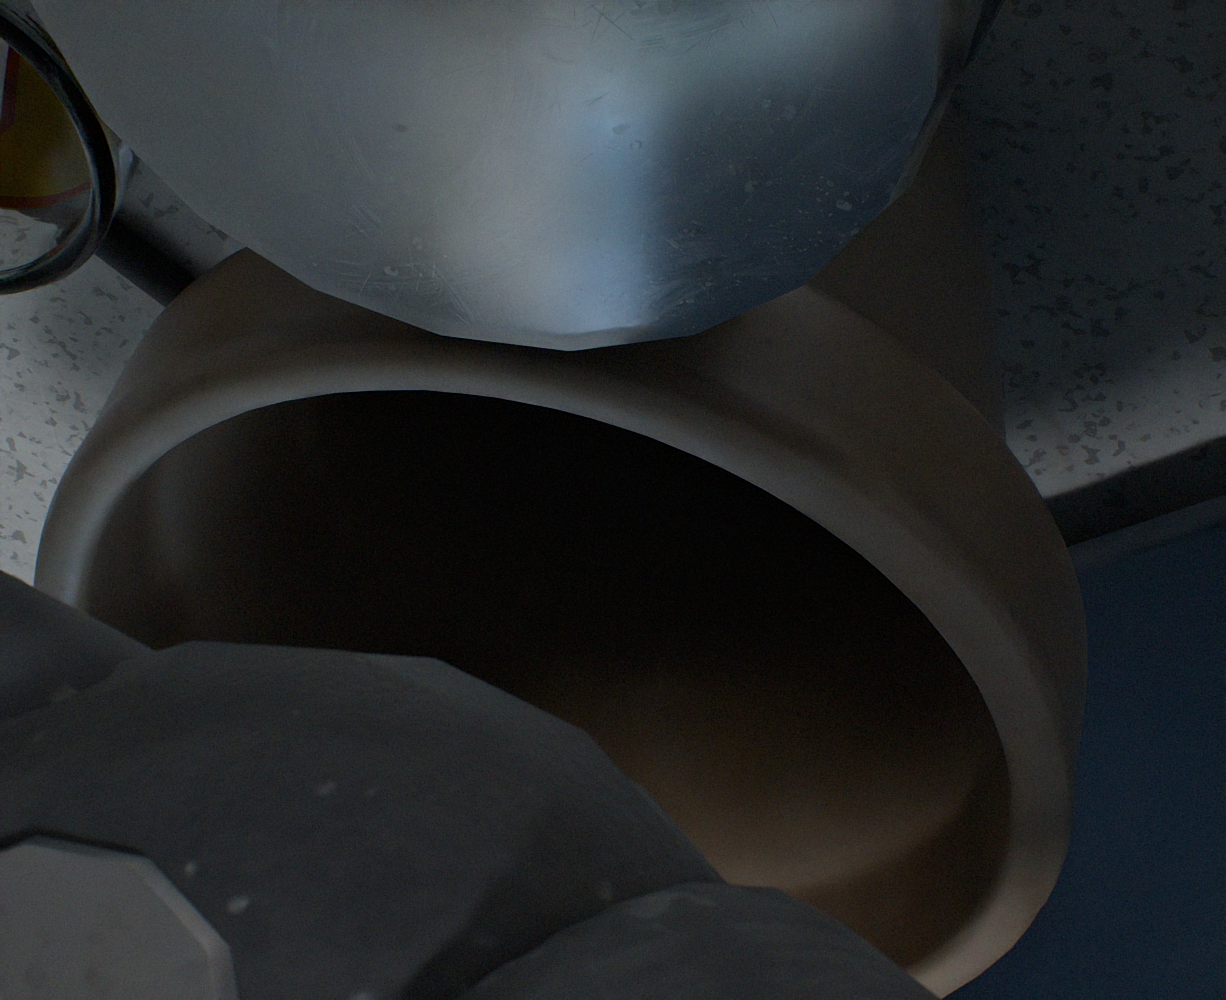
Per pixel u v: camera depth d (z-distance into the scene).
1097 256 0.342
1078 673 0.270
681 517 0.350
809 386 0.245
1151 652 0.330
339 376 0.245
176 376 0.255
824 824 0.317
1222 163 0.327
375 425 0.332
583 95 0.207
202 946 0.064
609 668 0.339
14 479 0.432
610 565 0.347
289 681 0.073
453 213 0.220
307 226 0.225
